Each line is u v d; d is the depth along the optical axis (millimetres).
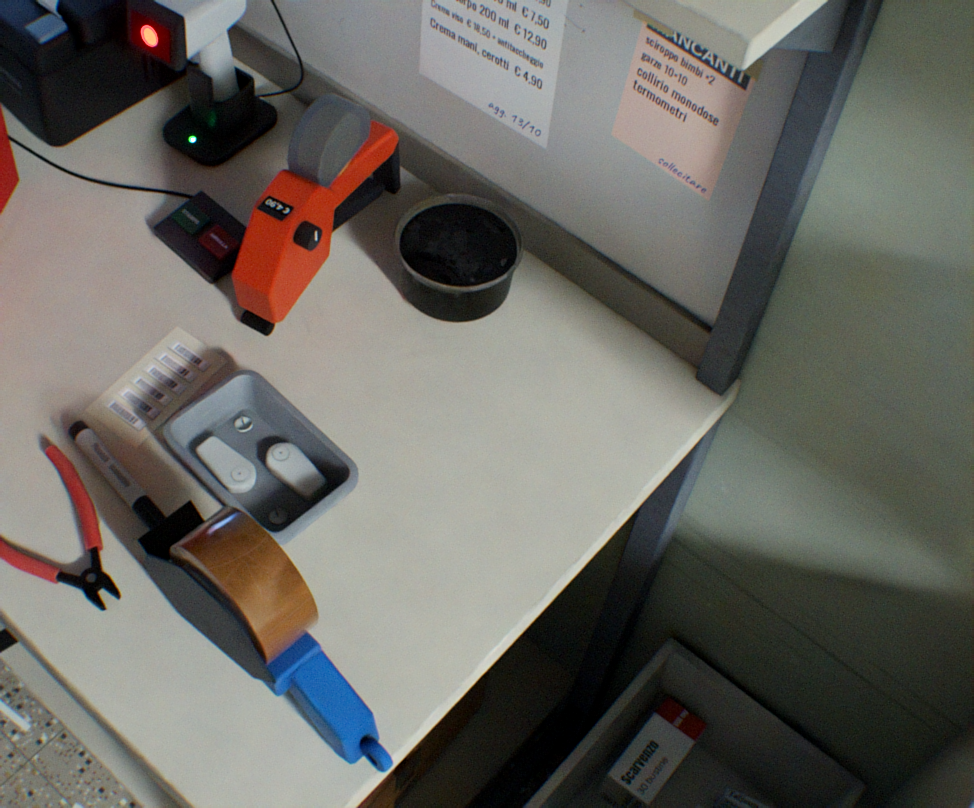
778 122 896
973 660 1134
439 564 988
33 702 1807
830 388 1052
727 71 898
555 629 1697
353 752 871
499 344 1120
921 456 1024
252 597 815
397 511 1013
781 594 1286
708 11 617
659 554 1333
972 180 825
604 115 1015
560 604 1640
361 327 1119
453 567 988
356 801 888
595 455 1060
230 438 1036
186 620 934
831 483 1125
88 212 1176
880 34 804
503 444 1059
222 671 921
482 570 988
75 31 1150
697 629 1444
